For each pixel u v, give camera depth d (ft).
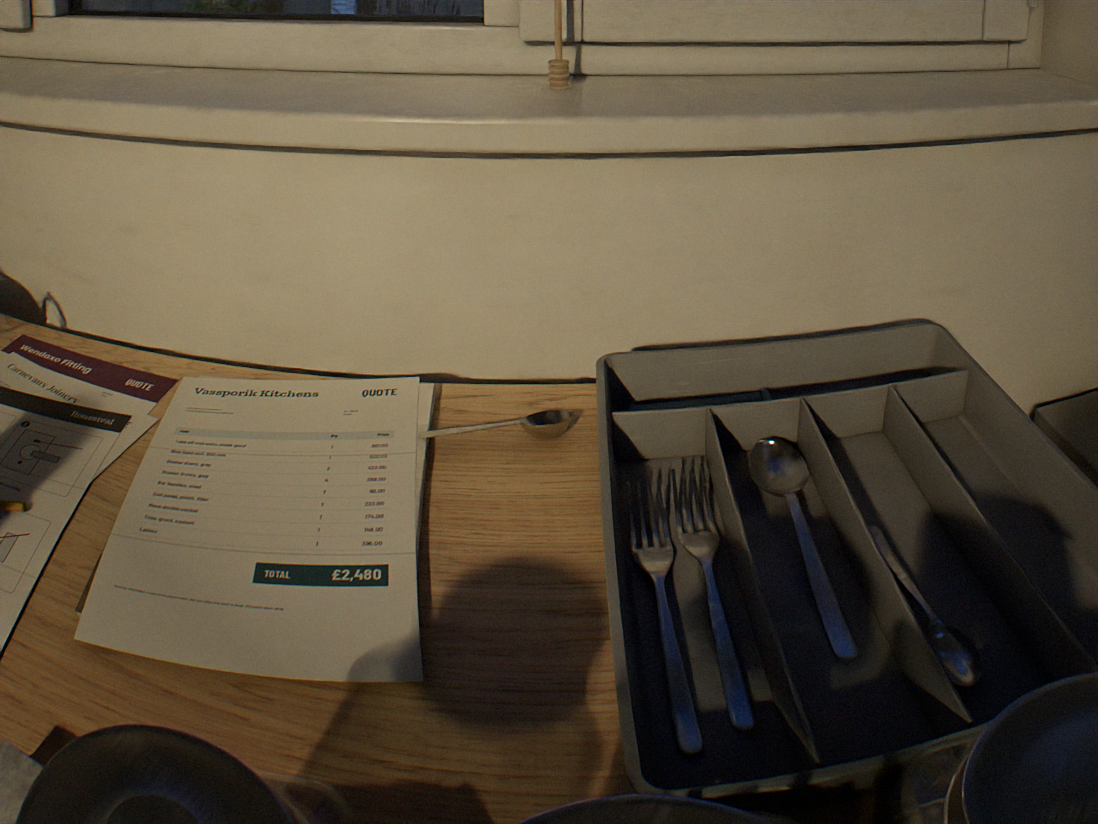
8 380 1.041
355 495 1.133
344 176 1.718
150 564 0.735
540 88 2.057
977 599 0.989
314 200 1.703
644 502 1.281
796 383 1.730
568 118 1.735
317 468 1.184
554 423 1.449
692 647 0.899
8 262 1.445
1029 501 1.249
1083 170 2.212
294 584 0.844
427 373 1.804
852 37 2.384
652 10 2.234
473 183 1.797
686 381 1.667
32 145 1.469
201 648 0.605
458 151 1.678
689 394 1.668
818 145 1.876
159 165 1.588
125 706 0.403
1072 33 2.459
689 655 0.881
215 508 0.961
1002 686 0.773
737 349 1.696
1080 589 0.970
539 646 0.871
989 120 1.981
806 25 2.346
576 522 1.208
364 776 0.500
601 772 0.621
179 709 0.464
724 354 1.688
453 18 2.259
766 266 1.994
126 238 1.568
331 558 0.940
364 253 1.743
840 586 1.052
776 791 0.550
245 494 1.034
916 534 1.185
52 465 0.858
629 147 1.765
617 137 1.756
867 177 2.037
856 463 1.429
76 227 1.520
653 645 0.898
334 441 1.289
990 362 2.208
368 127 1.618
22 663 0.339
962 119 1.961
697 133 1.799
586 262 1.880
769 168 1.970
